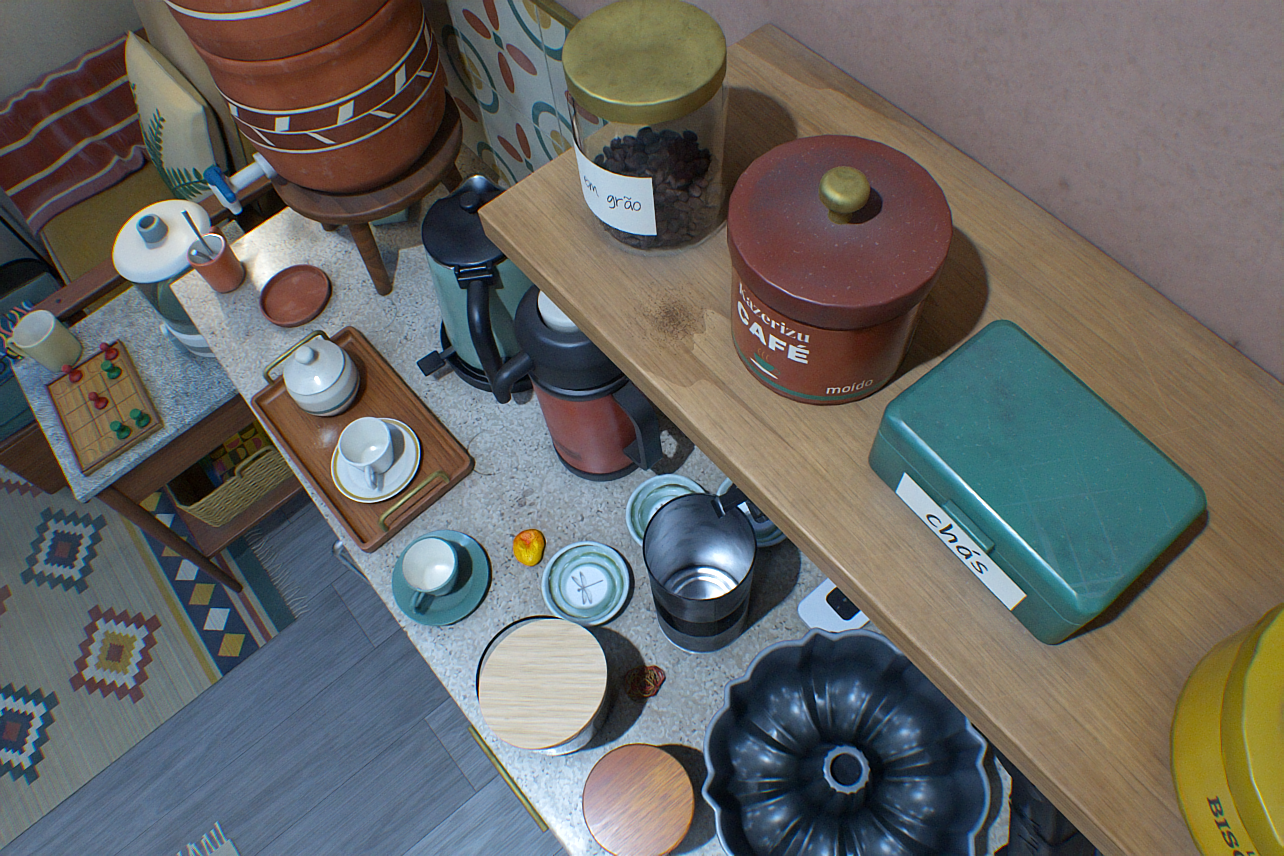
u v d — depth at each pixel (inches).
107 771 69.68
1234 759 12.09
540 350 32.17
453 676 37.06
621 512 40.02
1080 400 15.09
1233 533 15.92
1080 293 18.67
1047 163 18.98
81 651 74.58
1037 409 15.07
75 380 59.44
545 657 32.06
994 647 15.34
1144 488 14.24
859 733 34.39
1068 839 23.74
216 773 69.10
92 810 68.26
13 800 68.82
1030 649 15.27
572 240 20.34
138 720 71.37
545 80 36.74
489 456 41.84
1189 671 14.83
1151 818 13.80
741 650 36.70
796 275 14.97
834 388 17.16
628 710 35.89
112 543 79.35
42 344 57.85
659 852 28.79
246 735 70.41
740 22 24.57
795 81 22.29
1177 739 14.01
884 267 14.92
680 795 29.60
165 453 59.84
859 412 17.73
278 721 70.80
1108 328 18.21
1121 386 17.54
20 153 76.39
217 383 59.28
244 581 76.65
